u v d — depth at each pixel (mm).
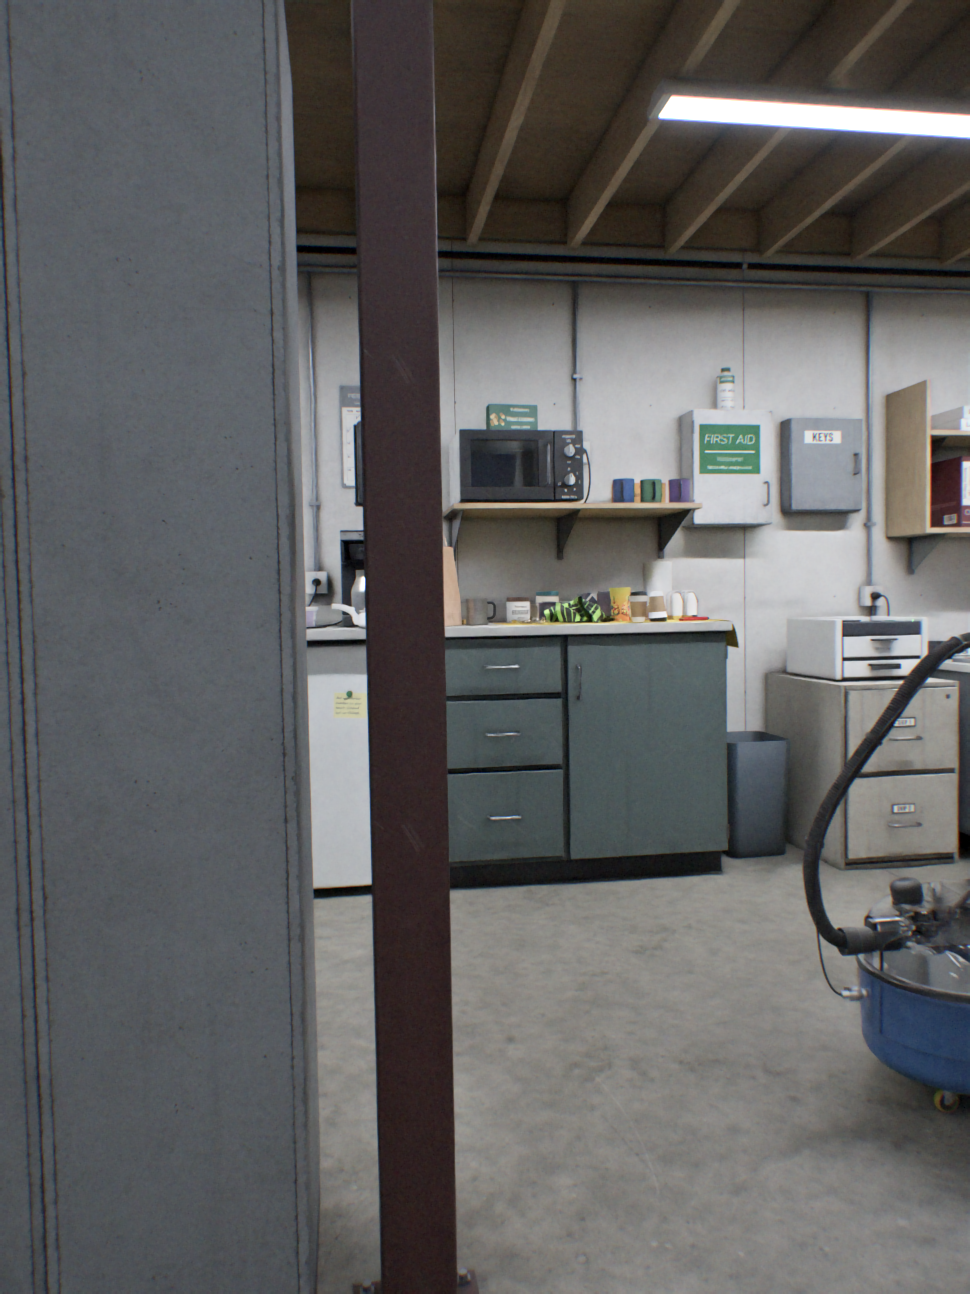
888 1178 1627
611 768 3322
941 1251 1444
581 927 2901
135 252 1079
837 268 3925
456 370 3775
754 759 3616
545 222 3762
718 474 3809
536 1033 2196
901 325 4055
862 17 2375
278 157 1099
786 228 3659
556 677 3277
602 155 3252
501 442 3576
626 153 2986
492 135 3050
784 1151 1712
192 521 1102
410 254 1193
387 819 1220
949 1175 1632
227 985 1132
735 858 3639
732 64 2822
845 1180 1624
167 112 1077
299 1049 1148
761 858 3632
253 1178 1147
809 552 4037
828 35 2538
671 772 3356
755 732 3922
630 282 3839
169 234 1084
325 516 3721
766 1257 1438
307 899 1345
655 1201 1576
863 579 4080
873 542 4080
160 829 1112
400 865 1226
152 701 1104
